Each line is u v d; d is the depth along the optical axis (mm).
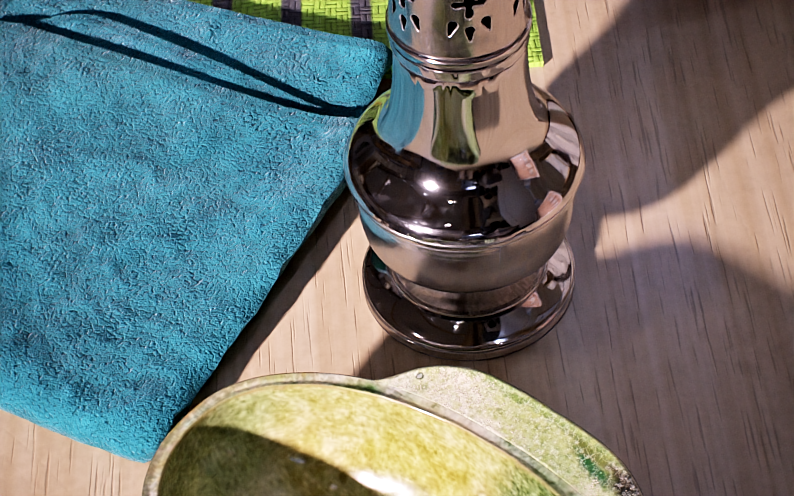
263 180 404
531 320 374
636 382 366
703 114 421
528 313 374
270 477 340
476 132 331
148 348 370
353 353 376
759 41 439
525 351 374
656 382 366
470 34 348
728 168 408
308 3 458
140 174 408
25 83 431
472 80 320
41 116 423
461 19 308
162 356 368
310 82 430
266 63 436
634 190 405
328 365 375
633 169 410
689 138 416
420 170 339
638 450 354
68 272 388
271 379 332
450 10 306
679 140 416
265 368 375
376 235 355
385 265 384
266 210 396
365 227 361
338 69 432
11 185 408
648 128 419
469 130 330
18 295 383
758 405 360
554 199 343
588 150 415
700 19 446
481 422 322
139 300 380
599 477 311
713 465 350
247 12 457
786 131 416
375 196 345
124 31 445
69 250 392
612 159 413
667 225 397
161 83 428
